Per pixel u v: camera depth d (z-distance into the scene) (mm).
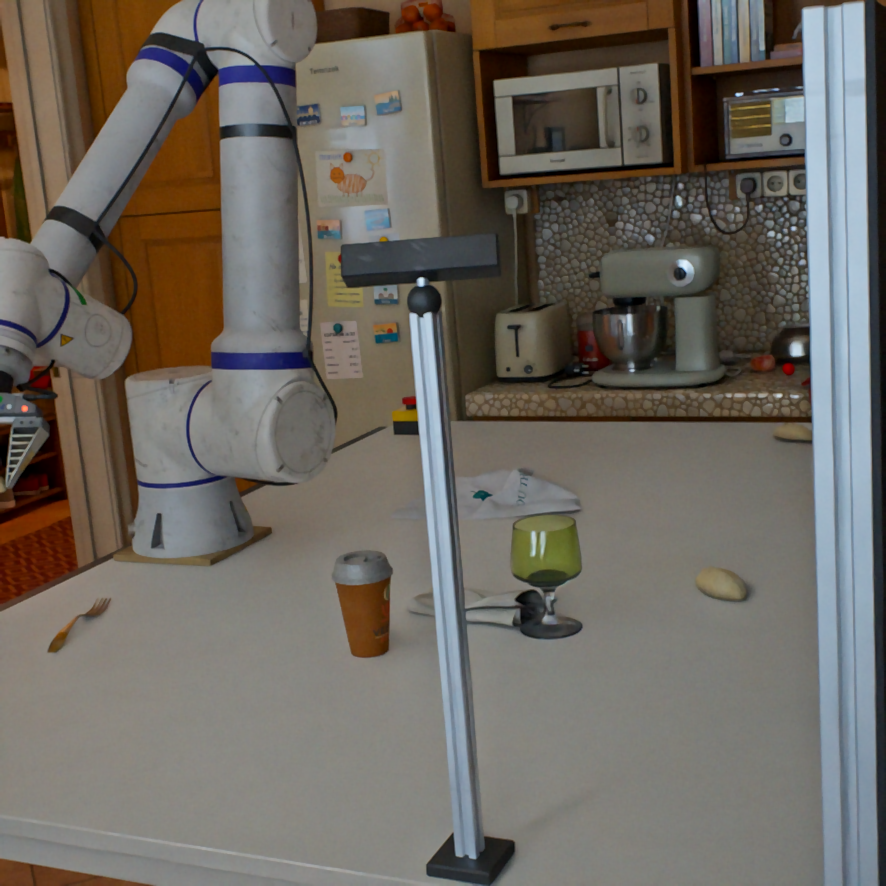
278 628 1811
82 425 4028
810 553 1944
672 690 1498
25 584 5346
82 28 3896
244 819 1279
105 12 3853
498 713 1475
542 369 3685
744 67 3456
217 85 3760
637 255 3457
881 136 886
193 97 2057
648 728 1406
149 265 3995
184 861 1244
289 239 2034
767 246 3834
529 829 1216
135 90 2017
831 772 972
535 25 3566
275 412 1993
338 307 3704
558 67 3974
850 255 888
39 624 1911
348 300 3687
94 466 4044
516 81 3631
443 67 3538
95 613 1927
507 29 3599
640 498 2325
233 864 1221
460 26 4066
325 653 1702
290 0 1984
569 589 1873
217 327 3938
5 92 6810
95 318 1772
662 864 1138
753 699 1457
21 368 1660
